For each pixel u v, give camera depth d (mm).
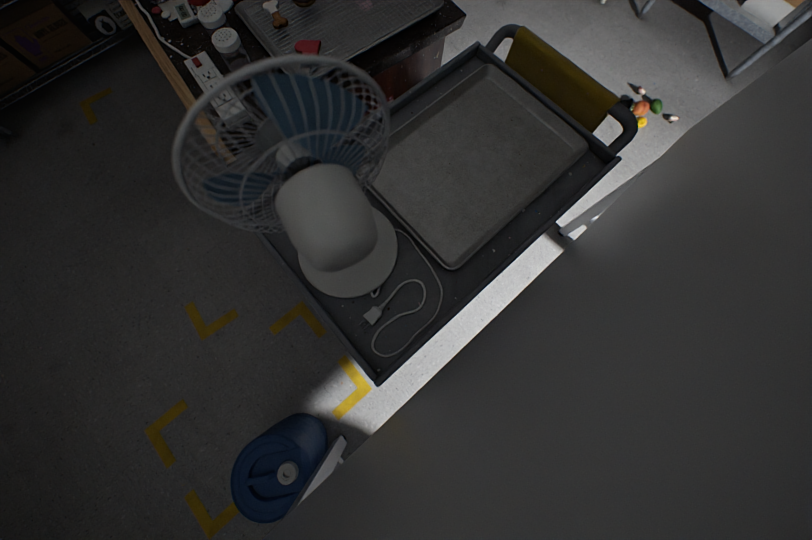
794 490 86
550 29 1918
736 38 1908
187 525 1203
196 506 1221
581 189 636
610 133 1708
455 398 414
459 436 298
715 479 103
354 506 357
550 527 137
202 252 1511
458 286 606
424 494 253
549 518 141
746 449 104
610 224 595
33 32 1513
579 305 349
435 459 295
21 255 1504
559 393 225
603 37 1902
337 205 308
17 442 1279
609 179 1629
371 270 588
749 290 165
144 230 1542
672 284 232
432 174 672
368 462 478
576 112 709
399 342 577
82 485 1238
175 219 1559
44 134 1697
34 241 1525
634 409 157
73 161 1650
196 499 1227
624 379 183
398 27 740
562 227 1499
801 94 367
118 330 1408
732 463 103
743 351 136
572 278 474
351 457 613
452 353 1386
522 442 209
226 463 1263
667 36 1908
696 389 139
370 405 1326
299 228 311
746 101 579
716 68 1841
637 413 154
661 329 196
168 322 1418
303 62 266
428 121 710
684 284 219
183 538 1191
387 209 651
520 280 1478
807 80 394
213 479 1247
